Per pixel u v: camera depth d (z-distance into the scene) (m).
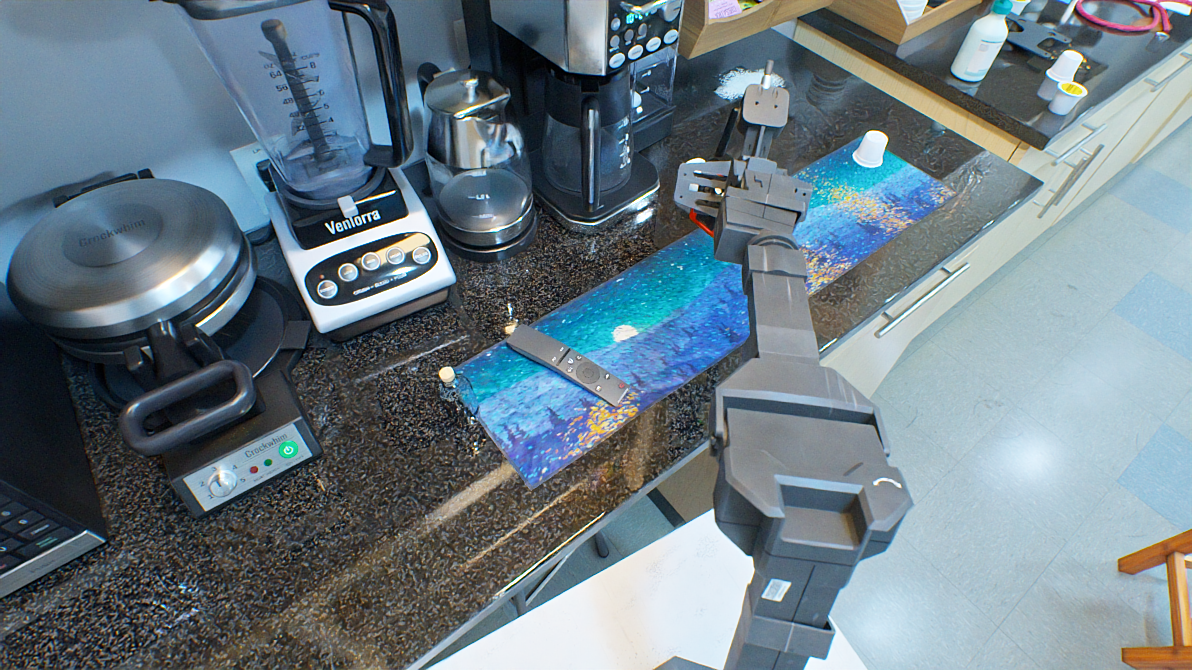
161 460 0.717
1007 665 1.441
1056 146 1.356
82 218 0.654
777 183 0.572
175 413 0.634
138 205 0.666
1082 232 2.337
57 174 0.742
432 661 1.408
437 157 0.792
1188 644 1.340
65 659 0.593
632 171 0.999
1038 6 1.437
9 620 0.612
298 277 0.756
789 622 0.348
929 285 1.150
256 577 0.643
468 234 0.879
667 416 0.773
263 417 0.699
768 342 0.427
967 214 1.017
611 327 0.853
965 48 1.228
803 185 0.689
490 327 0.847
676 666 0.639
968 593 1.535
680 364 0.820
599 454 0.739
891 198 1.034
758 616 0.350
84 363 0.792
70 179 0.754
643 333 0.848
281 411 0.704
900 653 1.449
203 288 0.638
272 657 0.600
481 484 0.712
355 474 0.714
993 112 1.211
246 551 0.659
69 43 0.671
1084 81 1.275
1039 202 1.625
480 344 0.830
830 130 1.145
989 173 1.084
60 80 0.687
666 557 0.714
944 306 1.852
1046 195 1.703
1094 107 1.221
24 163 0.715
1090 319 2.081
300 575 0.646
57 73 0.681
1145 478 1.737
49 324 0.594
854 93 1.221
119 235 0.638
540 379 0.799
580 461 0.733
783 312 0.451
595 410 0.774
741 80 1.236
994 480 1.719
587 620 0.671
